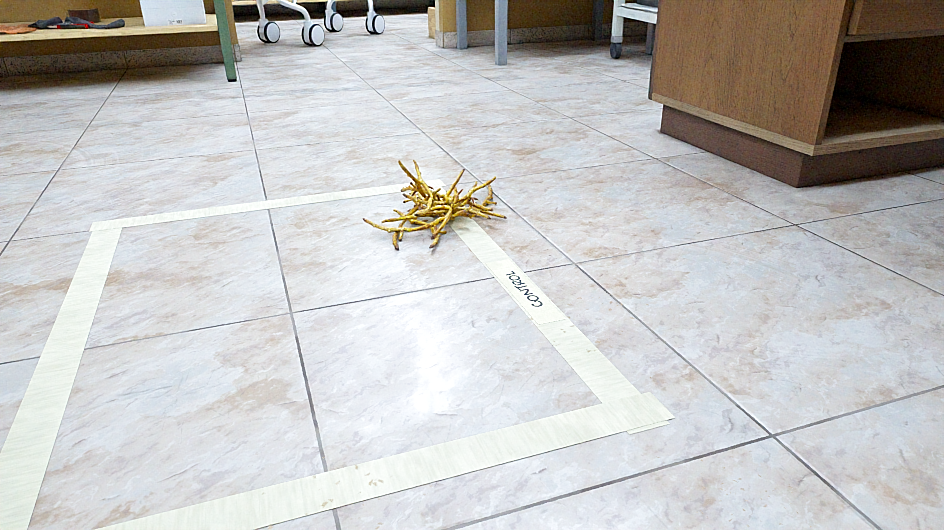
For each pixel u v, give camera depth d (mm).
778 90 1316
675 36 1590
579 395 737
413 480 622
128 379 776
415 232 1160
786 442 664
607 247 1093
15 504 603
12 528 578
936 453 647
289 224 1201
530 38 3319
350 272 1022
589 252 1076
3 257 1089
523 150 1609
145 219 1231
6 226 1211
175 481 627
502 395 739
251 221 1217
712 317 886
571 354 810
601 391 742
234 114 1996
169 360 810
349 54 3061
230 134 1783
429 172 1464
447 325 876
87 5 2650
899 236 1117
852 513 581
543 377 768
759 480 618
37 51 2656
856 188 1334
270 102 2142
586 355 807
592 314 897
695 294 944
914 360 789
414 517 583
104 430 694
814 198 1286
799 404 718
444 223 1126
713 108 1504
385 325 878
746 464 637
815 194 1306
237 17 4737
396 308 919
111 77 2597
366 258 1067
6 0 2557
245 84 2428
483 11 3190
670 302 924
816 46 1214
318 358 810
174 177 1456
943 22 1214
